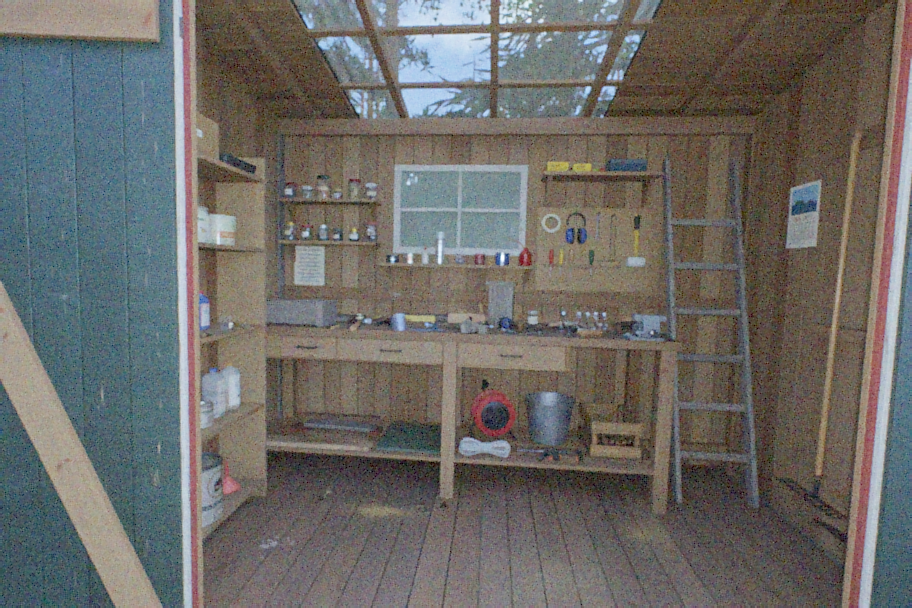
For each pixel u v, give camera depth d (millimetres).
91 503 1135
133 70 1081
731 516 2266
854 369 1843
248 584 1693
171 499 1160
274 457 2828
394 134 2812
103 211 1103
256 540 1965
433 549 1933
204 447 2230
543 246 2818
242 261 2261
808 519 2076
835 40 2074
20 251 1105
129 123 1090
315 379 3035
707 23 2001
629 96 2593
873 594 1021
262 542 1952
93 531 1140
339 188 2929
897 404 981
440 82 2554
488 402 2591
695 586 1744
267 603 1600
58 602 1172
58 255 1108
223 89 2288
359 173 2910
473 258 2879
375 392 3002
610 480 2629
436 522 2142
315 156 2929
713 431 2811
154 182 1102
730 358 2471
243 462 2336
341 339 2357
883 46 1754
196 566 1228
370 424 2712
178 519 1165
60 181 1095
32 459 1143
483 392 2718
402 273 2930
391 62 2365
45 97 1080
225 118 2313
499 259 2763
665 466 2247
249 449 2327
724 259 2735
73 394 1134
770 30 2028
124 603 1156
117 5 1050
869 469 1036
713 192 2714
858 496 1061
